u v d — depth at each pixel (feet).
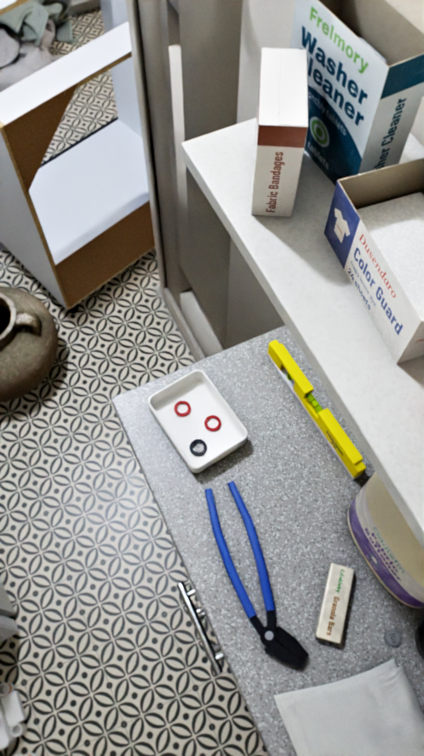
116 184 6.565
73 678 5.095
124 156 6.747
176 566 5.501
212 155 1.786
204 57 3.119
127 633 5.252
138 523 5.673
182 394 2.989
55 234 6.268
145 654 5.178
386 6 1.438
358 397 1.442
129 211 6.398
